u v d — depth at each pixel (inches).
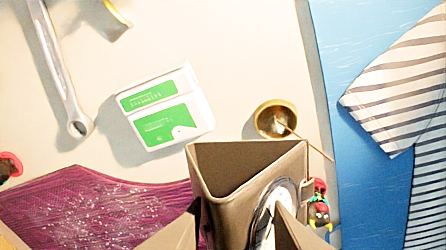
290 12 11.87
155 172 16.95
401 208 17.09
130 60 13.42
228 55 13.08
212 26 12.41
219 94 14.12
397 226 18.02
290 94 13.90
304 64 13.06
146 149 14.86
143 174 17.10
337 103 13.55
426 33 11.27
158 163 16.57
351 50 12.15
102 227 19.34
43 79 14.13
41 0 11.63
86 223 19.27
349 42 11.97
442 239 18.46
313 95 13.84
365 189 16.32
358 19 11.41
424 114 13.32
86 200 17.91
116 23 12.48
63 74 13.40
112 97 14.51
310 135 15.03
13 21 12.49
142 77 13.71
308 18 11.95
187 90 12.98
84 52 13.27
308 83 13.54
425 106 13.08
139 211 18.05
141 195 17.21
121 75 13.84
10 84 14.37
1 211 19.60
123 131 15.57
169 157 16.29
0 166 15.95
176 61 13.35
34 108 15.12
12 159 16.91
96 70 13.75
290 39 12.50
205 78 13.73
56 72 13.44
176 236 4.80
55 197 18.07
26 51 13.32
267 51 12.87
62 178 17.22
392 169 15.45
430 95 12.75
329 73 12.80
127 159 16.58
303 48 12.67
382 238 18.72
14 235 22.24
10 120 15.67
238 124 14.93
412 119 13.50
